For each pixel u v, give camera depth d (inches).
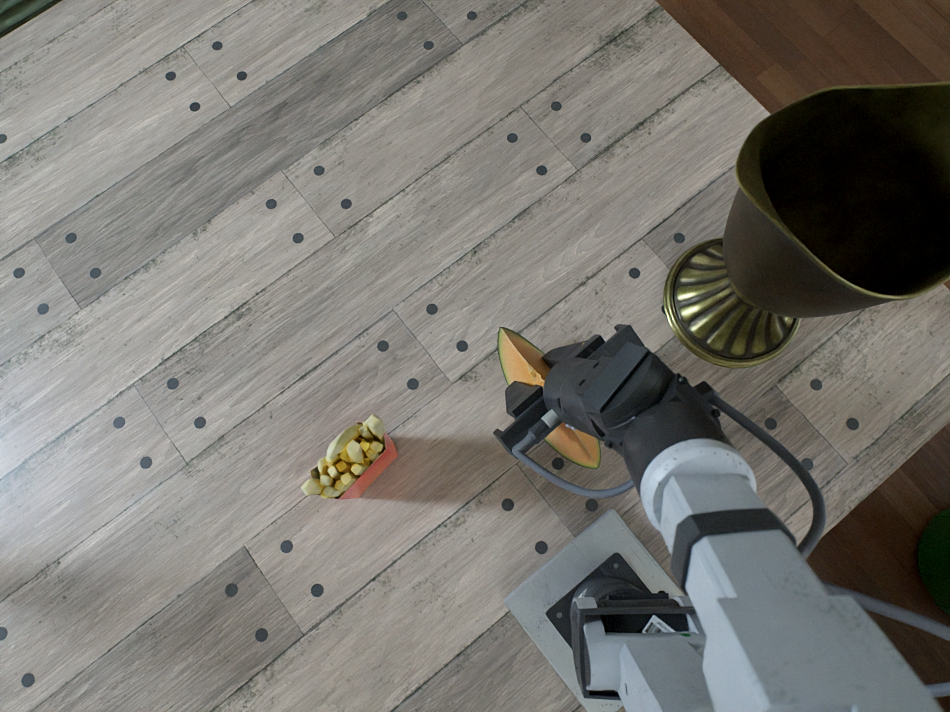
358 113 28.69
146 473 25.19
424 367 26.06
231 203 27.75
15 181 28.06
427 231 27.39
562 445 24.18
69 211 27.72
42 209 27.75
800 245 15.17
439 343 26.28
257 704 23.30
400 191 27.82
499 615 23.92
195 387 25.95
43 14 29.98
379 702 23.29
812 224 22.40
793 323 25.90
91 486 25.09
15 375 26.11
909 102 17.65
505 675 23.46
